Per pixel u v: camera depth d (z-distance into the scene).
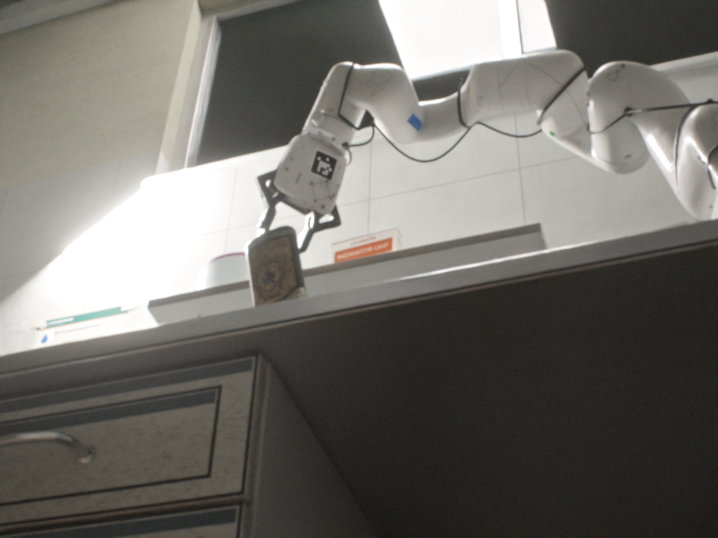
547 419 1.166
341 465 1.238
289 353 1.096
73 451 1.059
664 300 1.026
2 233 2.585
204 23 2.992
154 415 1.080
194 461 1.029
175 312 1.917
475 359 1.096
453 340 1.075
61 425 1.108
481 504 1.291
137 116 2.717
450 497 1.282
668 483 1.252
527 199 2.146
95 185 2.591
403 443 1.204
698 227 0.986
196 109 2.751
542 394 1.134
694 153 1.451
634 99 1.588
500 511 1.302
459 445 1.204
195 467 1.025
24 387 1.150
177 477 1.023
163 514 1.000
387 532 1.343
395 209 2.238
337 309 1.055
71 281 2.399
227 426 1.044
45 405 1.133
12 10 3.194
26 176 2.702
